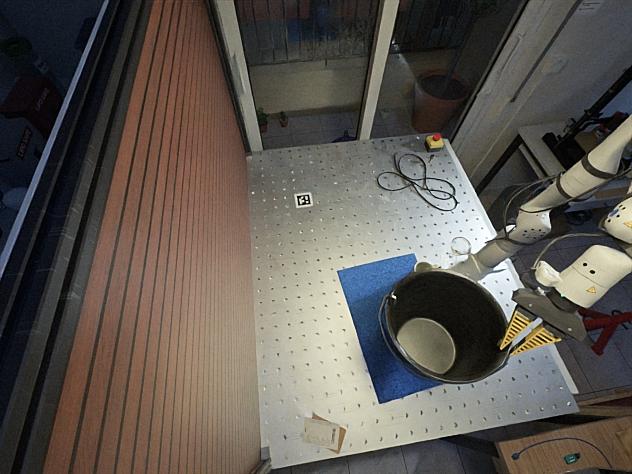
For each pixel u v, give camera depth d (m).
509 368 1.041
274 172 1.473
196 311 0.507
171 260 0.431
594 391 1.748
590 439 1.016
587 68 1.511
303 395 0.996
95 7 0.984
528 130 1.763
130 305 0.313
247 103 1.435
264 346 1.071
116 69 0.289
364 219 1.341
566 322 0.606
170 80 0.526
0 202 0.778
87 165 0.228
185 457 0.395
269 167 1.489
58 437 0.205
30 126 0.809
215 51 1.017
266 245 1.273
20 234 0.195
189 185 0.556
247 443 0.751
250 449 0.775
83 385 0.234
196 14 0.799
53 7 0.967
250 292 1.100
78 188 0.215
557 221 2.216
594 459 0.989
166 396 0.365
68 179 0.217
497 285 1.191
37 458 0.157
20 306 0.178
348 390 1.004
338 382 1.016
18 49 0.860
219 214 0.767
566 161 1.589
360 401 0.988
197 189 0.604
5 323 0.168
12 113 0.815
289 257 1.246
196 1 0.820
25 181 0.790
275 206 1.373
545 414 0.973
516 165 2.159
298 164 1.500
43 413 0.164
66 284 0.197
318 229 1.313
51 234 0.195
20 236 0.194
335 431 0.943
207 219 0.649
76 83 0.273
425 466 1.570
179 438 0.385
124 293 0.305
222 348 0.636
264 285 1.185
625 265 0.525
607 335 1.744
